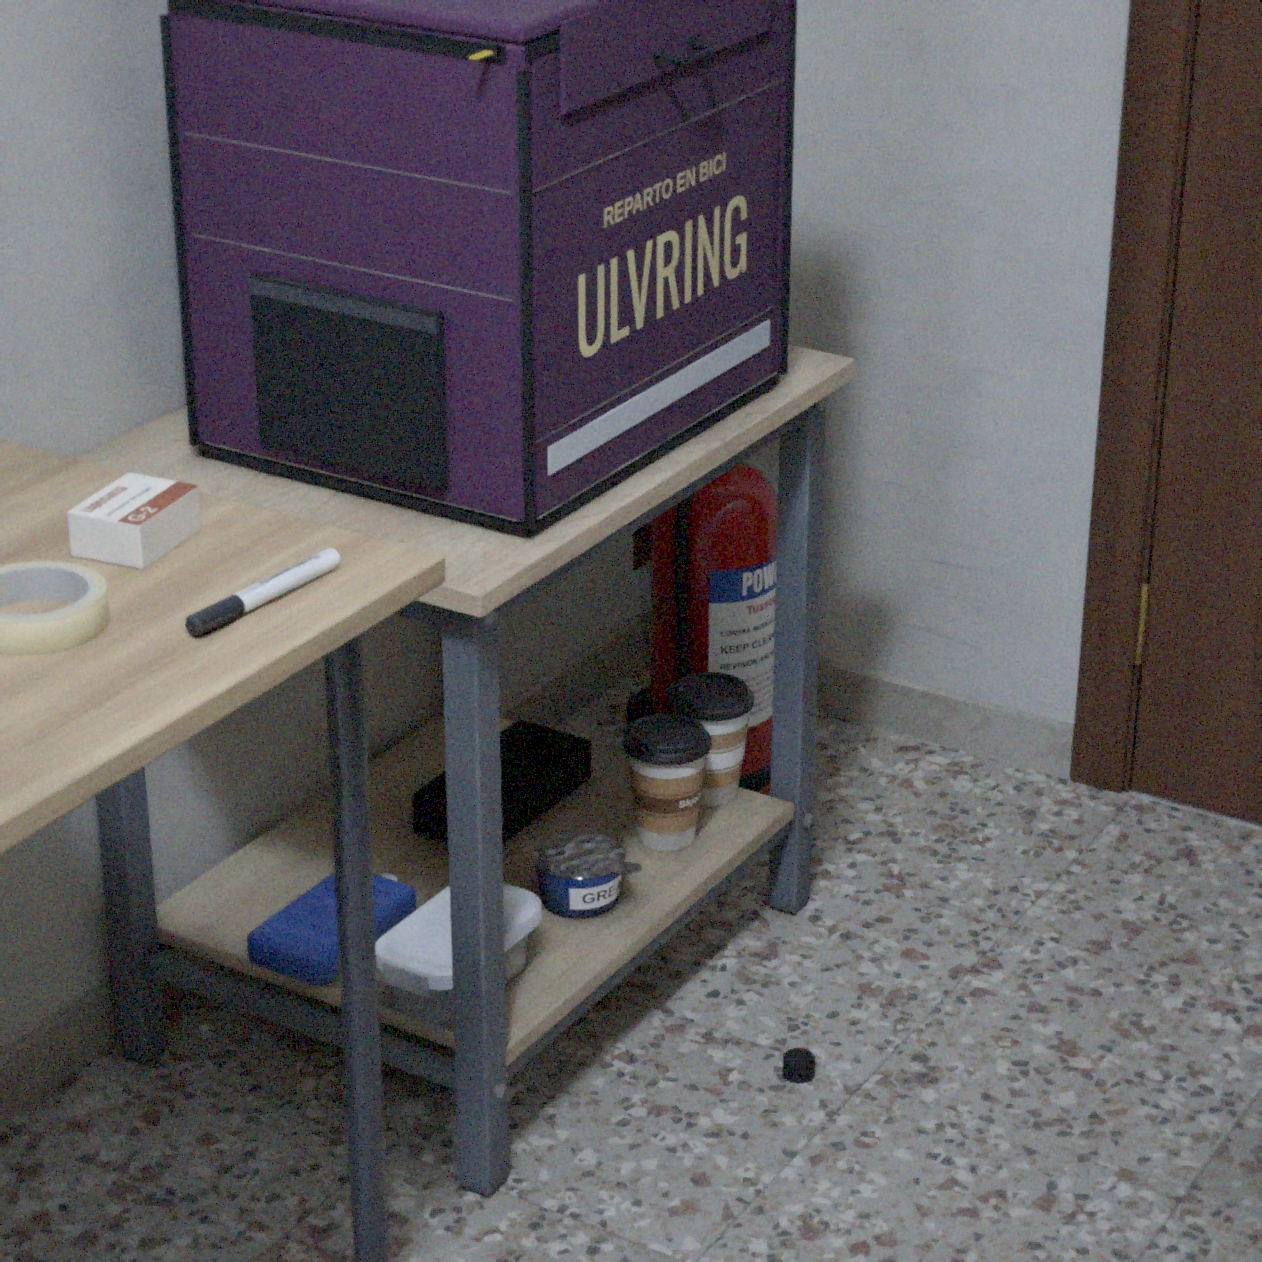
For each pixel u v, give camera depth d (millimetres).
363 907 2098
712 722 2903
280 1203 2574
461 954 2479
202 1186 2597
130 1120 2690
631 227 2411
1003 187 3075
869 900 3058
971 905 3049
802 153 3192
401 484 2436
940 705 3361
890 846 3163
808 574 2858
